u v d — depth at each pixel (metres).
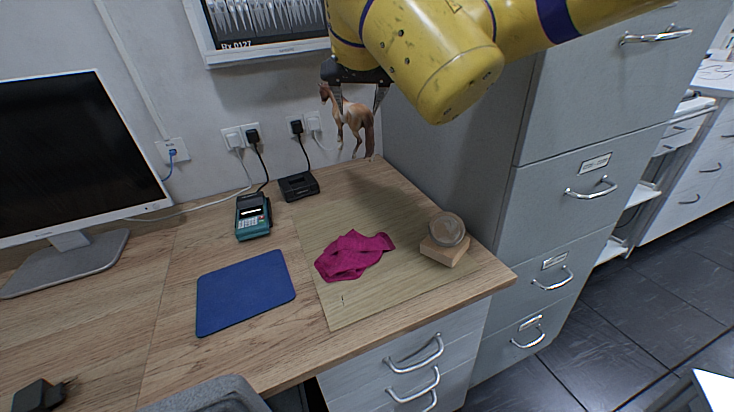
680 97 0.637
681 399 0.556
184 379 0.470
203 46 0.711
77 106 0.583
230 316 0.559
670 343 1.175
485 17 0.313
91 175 0.651
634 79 0.543
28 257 0.745
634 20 0.468
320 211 0.830
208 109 0.843
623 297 1.363
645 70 0.543
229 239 0.761
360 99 1.006
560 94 0.487
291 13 0.746
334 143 1.051
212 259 0.702
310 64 0.888
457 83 0.274
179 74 0.776
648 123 0.639
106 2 0.659
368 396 0.667
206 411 0.314
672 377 1.075
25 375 0.497
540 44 0.344
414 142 0.878
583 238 0.808
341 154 1.084
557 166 0.587
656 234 1.491
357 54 0.406
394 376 0.668
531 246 0.714
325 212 0.824
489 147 0.591
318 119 0.954
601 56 0.479
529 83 0.469
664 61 0.551
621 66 0.511
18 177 0.603
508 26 0.335
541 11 0.312
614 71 0.510
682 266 1.483
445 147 0.735
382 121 1.056
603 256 1.405
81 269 0.691
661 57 0.542
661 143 1.023
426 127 0.791
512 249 0.685
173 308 0.590
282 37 0.757
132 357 0.509
